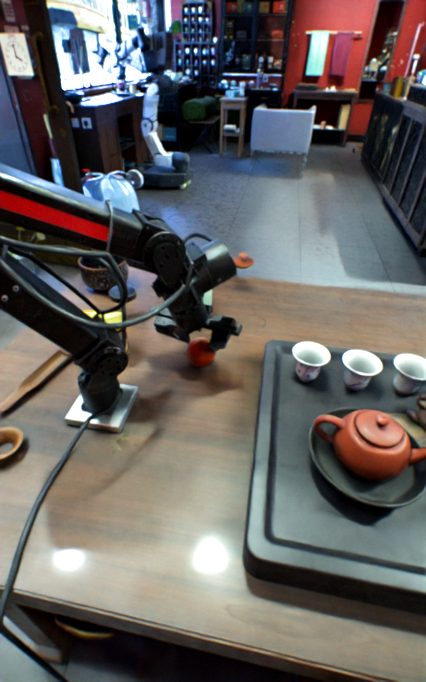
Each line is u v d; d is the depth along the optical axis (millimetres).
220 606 401
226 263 518
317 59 5855
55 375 687
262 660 390
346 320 840
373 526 432
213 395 650
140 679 880
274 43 5906
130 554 442
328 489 468
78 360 512
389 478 433
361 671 359
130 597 406
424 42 5573
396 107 3857
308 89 5795
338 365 657
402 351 753
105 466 536
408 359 596
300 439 529
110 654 916
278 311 867
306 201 3822
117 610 397
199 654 918
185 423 600
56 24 4319
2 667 895
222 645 383
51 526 467
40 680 877
